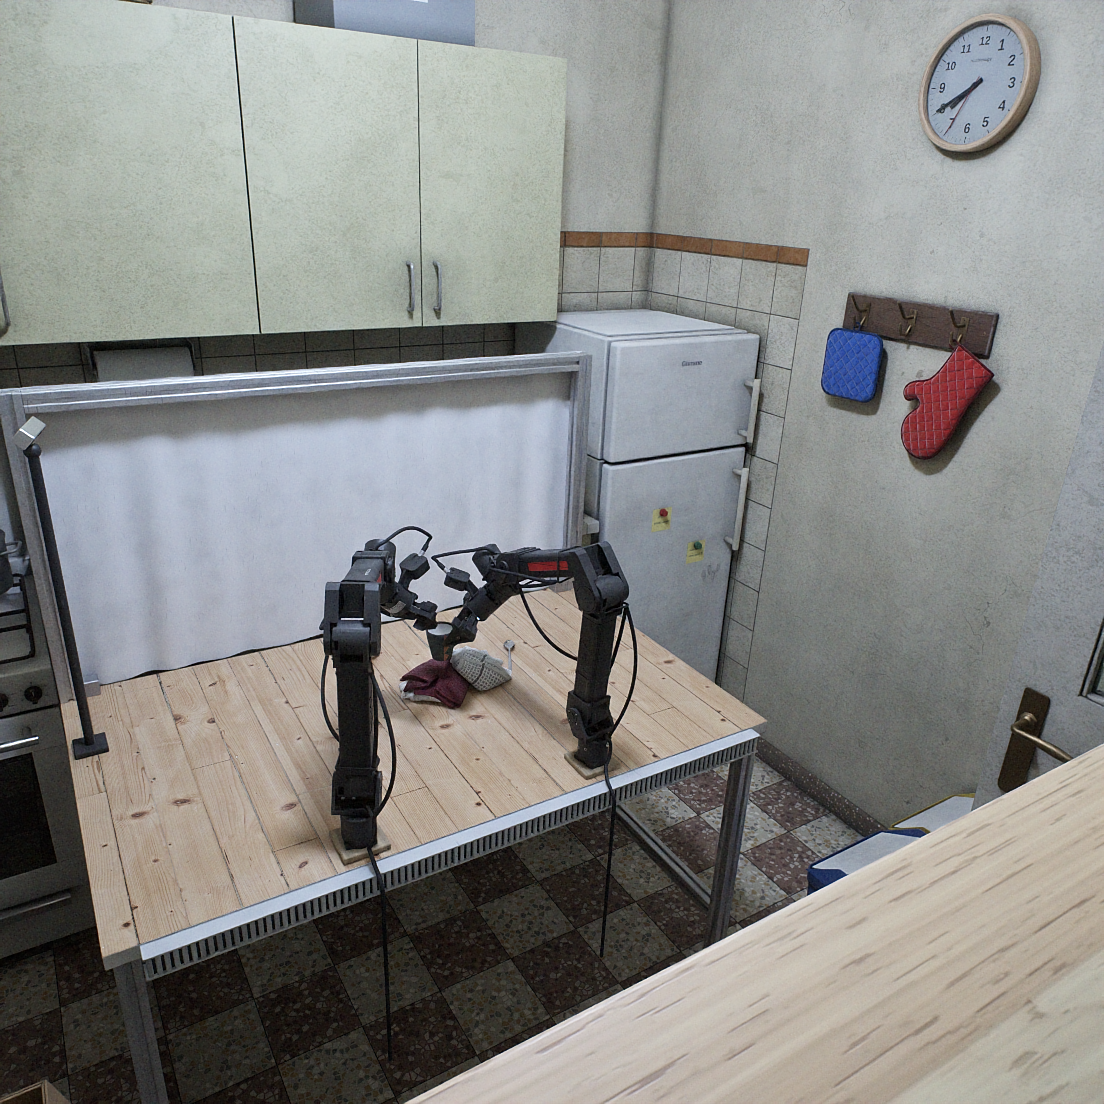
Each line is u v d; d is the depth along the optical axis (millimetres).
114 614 1923
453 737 1830
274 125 2075
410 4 2167
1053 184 1938
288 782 1672
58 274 1954
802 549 2765
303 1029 2049
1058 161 1921
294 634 2169
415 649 2167
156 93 1931
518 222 2486
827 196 2453
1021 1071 139
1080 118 1868
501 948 2289
